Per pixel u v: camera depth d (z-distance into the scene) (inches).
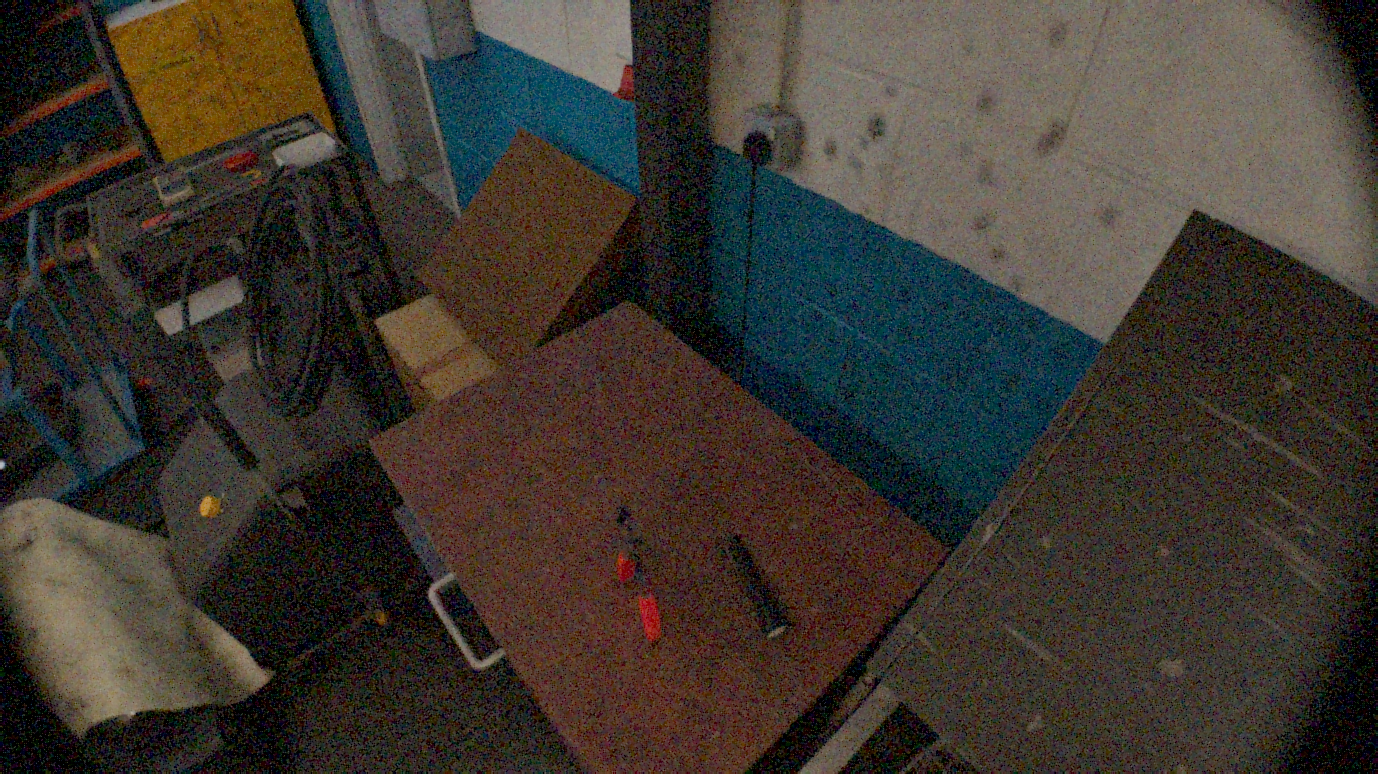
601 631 32.14
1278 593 11.39
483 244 64.25
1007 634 13.81
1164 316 13.91
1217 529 12.31
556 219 60.30
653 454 40.19
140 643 44.82
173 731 45.33
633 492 38.17
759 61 41.61
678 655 31.28
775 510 37.28
